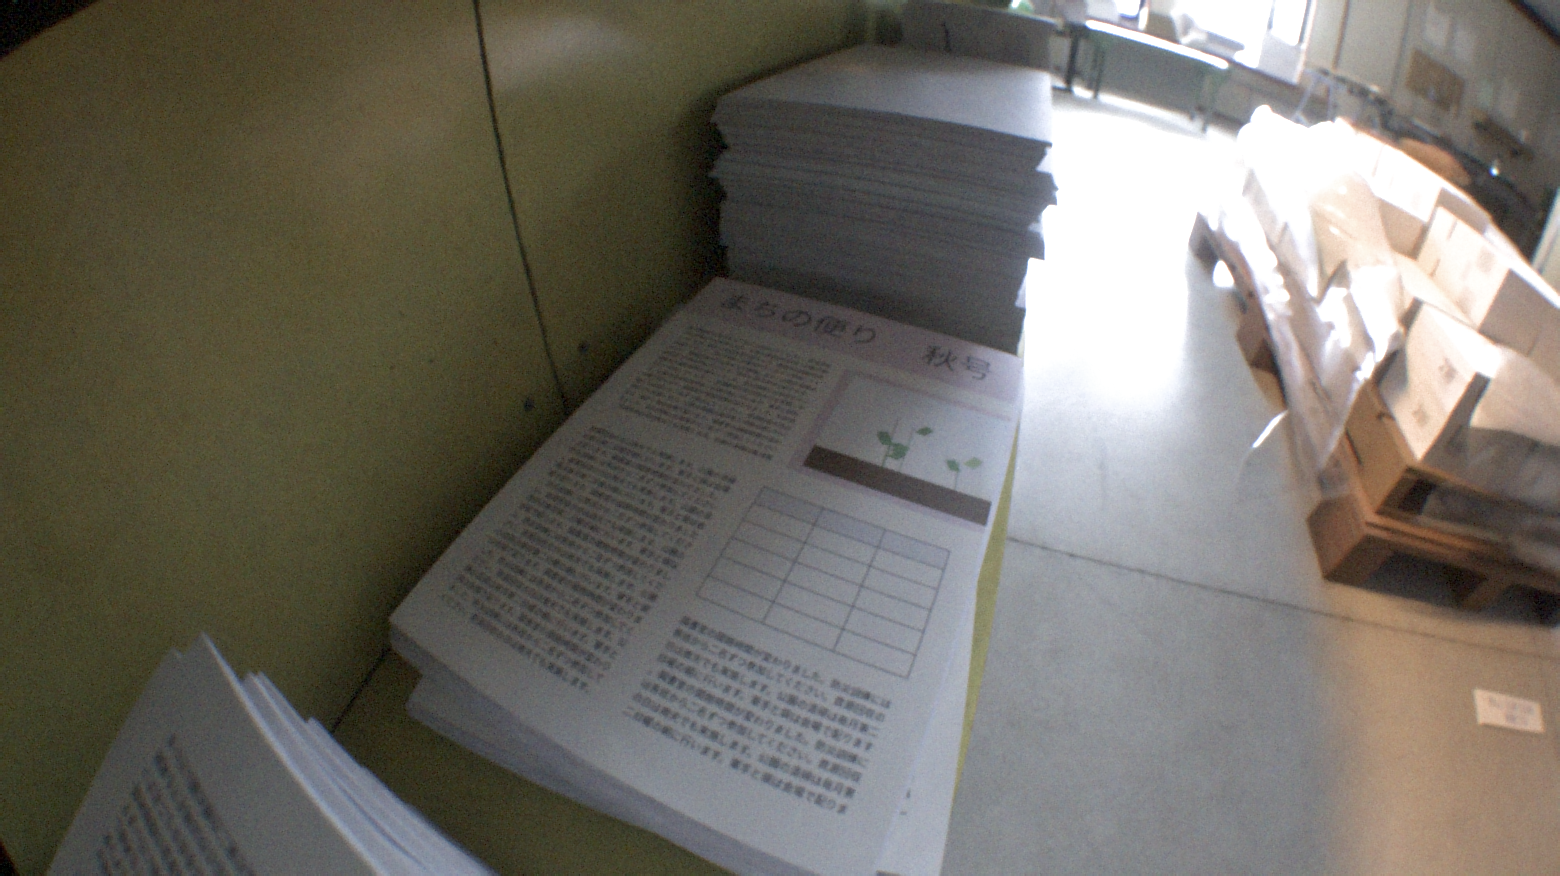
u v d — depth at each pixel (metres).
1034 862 0.484
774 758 0.261
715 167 0.589
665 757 0.259
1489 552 0.543
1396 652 0.585
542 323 0.444
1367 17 2.567
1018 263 0.524
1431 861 0.327
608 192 0.474
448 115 0.290
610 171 0.467
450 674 0.283
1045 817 0.519
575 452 0.405
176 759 0.092
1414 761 0.449
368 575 0.316
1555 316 0.421
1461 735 0.443
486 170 0.337
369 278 0.275
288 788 0.098
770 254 0.619
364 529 0.308
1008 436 0.435
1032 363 1.099
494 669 0.284
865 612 0.323
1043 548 0.785
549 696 0.277
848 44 0.983
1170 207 1.869
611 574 0.335
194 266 0.168
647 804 0.245
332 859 0.088
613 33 0.404
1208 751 0.546
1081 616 0.703
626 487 0.383
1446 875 0.298
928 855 0.237
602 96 0.422
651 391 0.454
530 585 0.325
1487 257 0.506
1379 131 2.265
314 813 0.096
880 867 0.233
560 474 0.389
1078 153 2.267
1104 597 0.722
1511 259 0.540
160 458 0.167
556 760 0.260
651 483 0.387
